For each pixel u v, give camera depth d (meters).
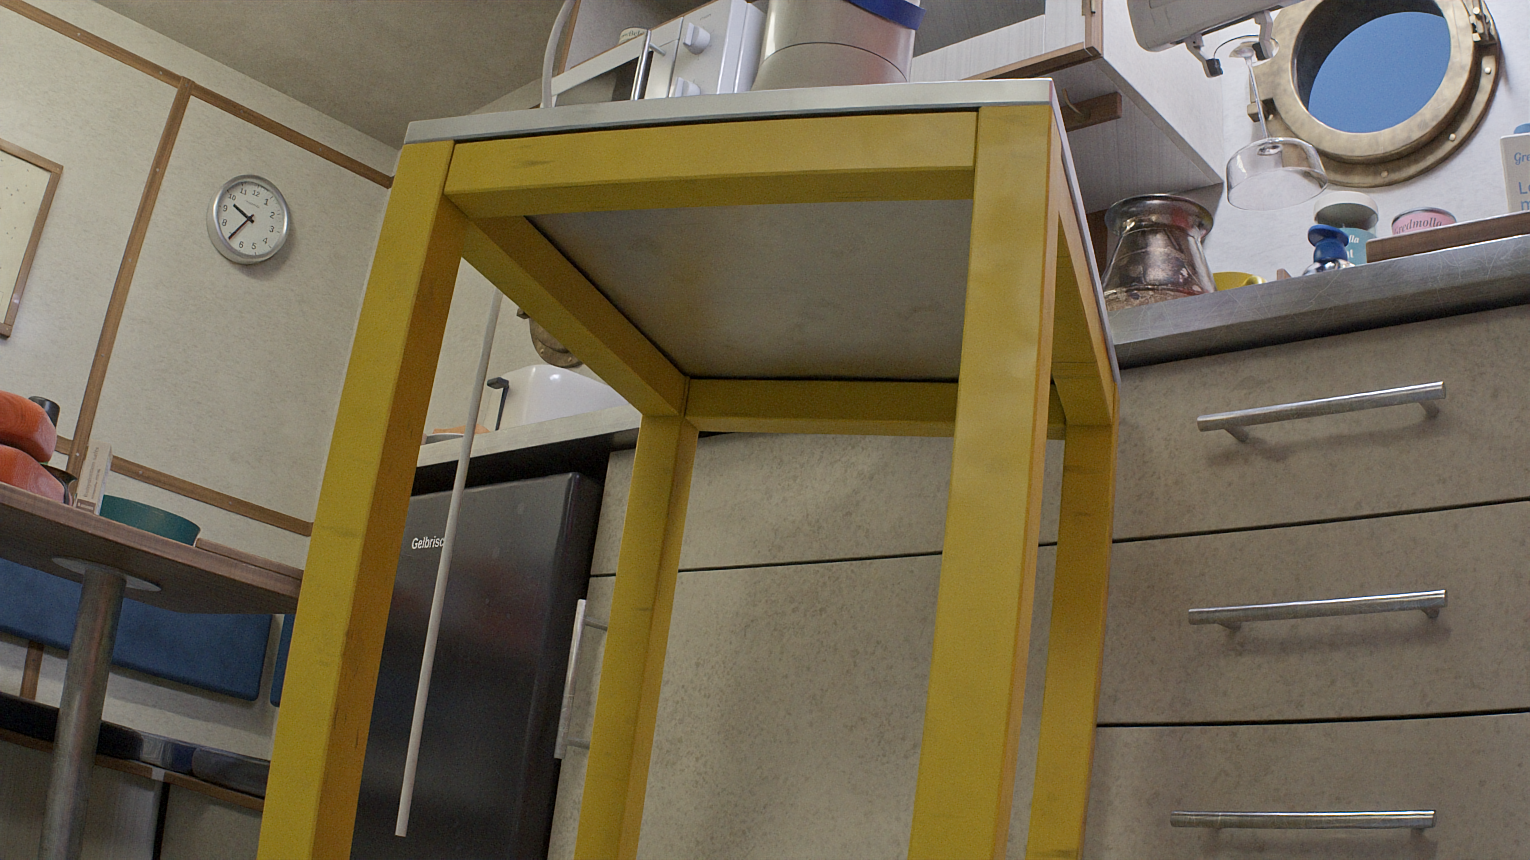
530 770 1.414
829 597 1.244
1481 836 0.762
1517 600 0.797
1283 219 1.650
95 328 2.894
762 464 1.361
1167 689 0.975
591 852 1.021
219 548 1.843
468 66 3.117
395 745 1.601
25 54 2.794
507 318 2.884
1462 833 0.773
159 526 2.168
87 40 2.916
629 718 1.049
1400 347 0.918
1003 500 0.606
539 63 3.073
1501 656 0.794
